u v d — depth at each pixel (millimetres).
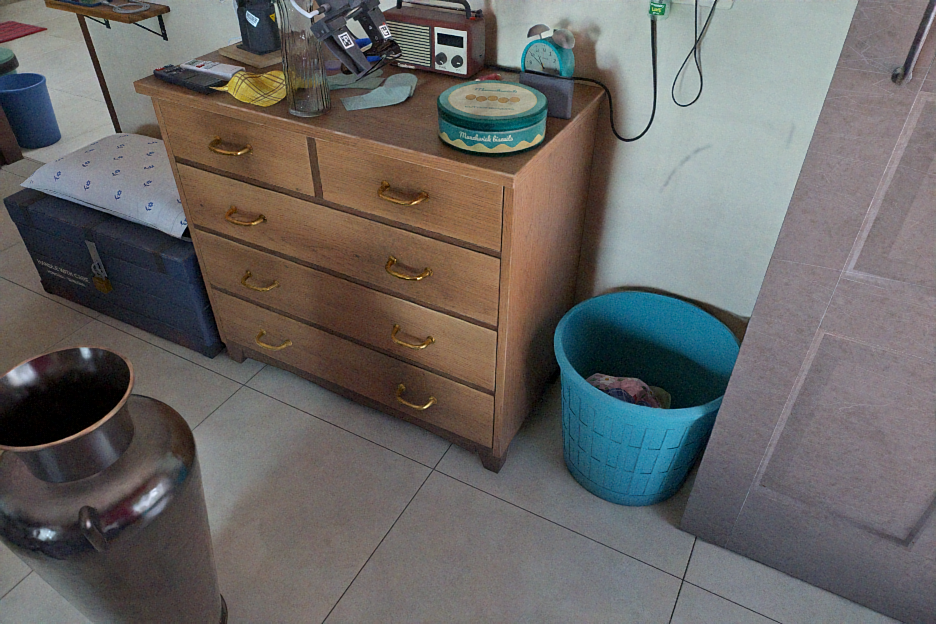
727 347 1477
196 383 1849
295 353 1730
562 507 1541
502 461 1605
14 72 3035
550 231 1378
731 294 1535
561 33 1260
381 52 1036
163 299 1858
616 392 1416
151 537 974
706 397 1562
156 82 1407
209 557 1176
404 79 1420
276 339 1737
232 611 1346
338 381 1707
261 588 1384
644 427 1332
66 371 998
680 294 1599
